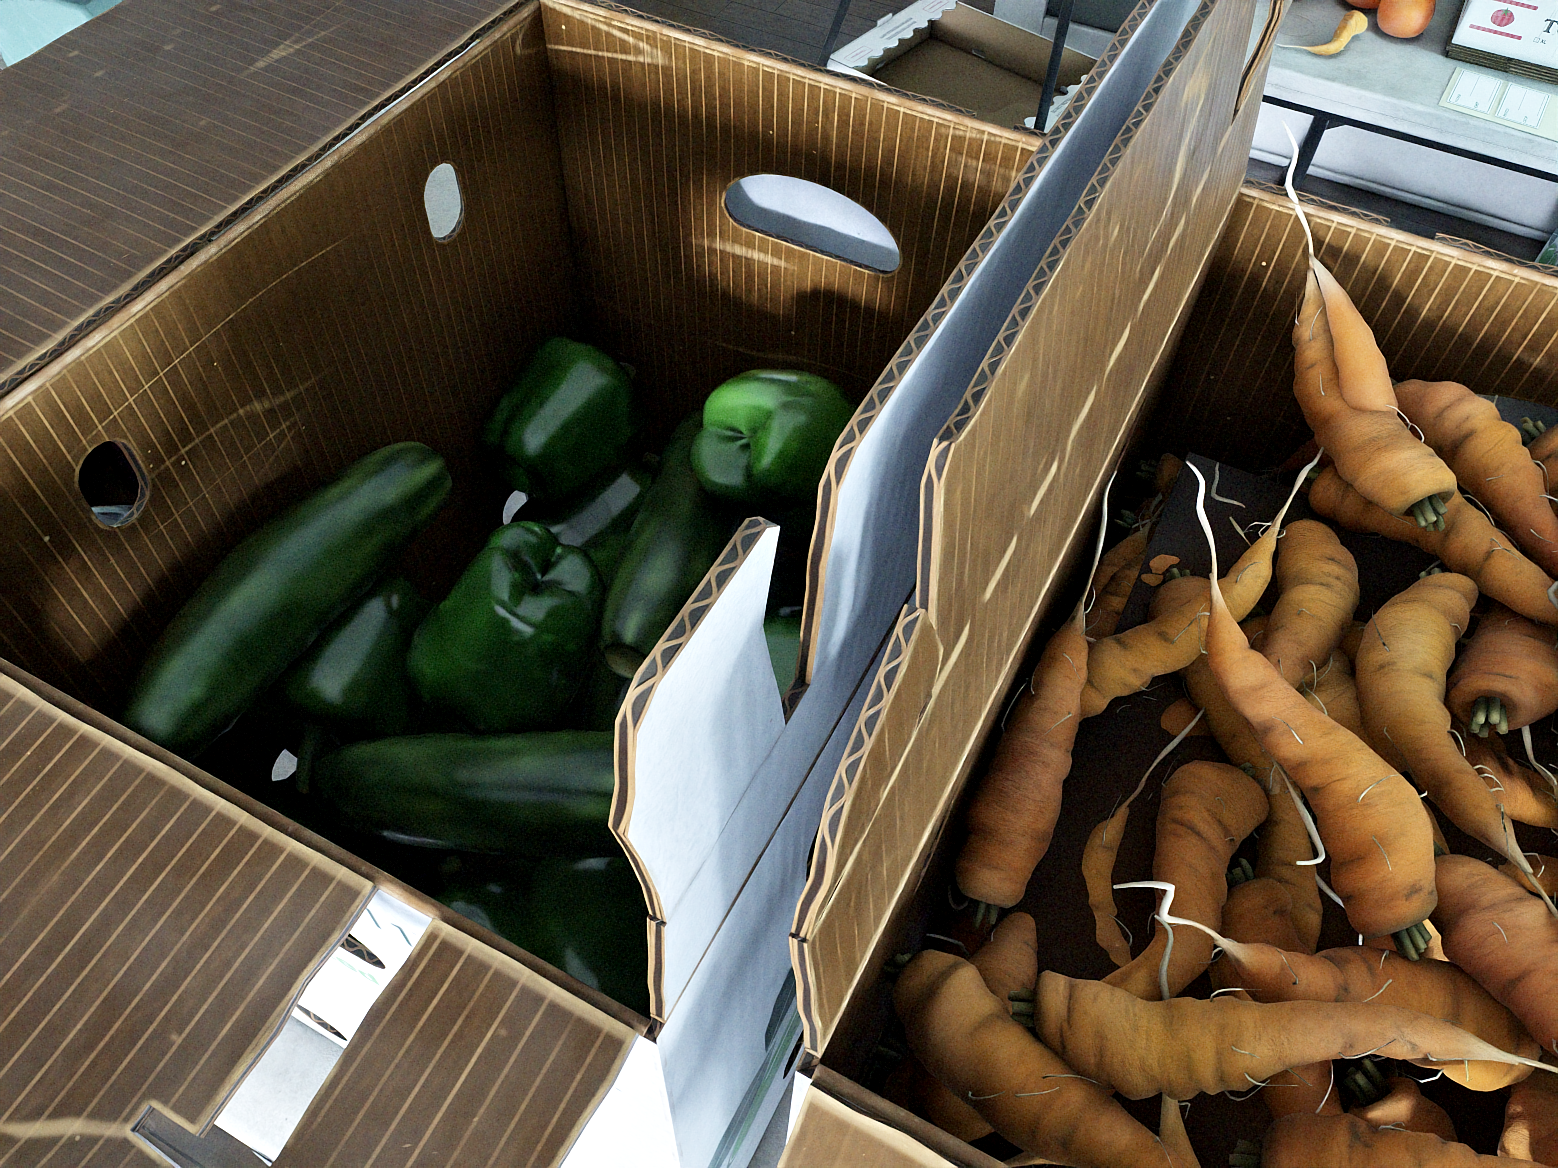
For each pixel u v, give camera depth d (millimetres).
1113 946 410
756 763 248
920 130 525
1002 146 511
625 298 696
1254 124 458
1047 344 255
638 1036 274
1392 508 435
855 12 2720
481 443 659
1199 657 461
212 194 465
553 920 535
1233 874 411
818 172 567
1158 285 363
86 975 281
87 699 485
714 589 190
